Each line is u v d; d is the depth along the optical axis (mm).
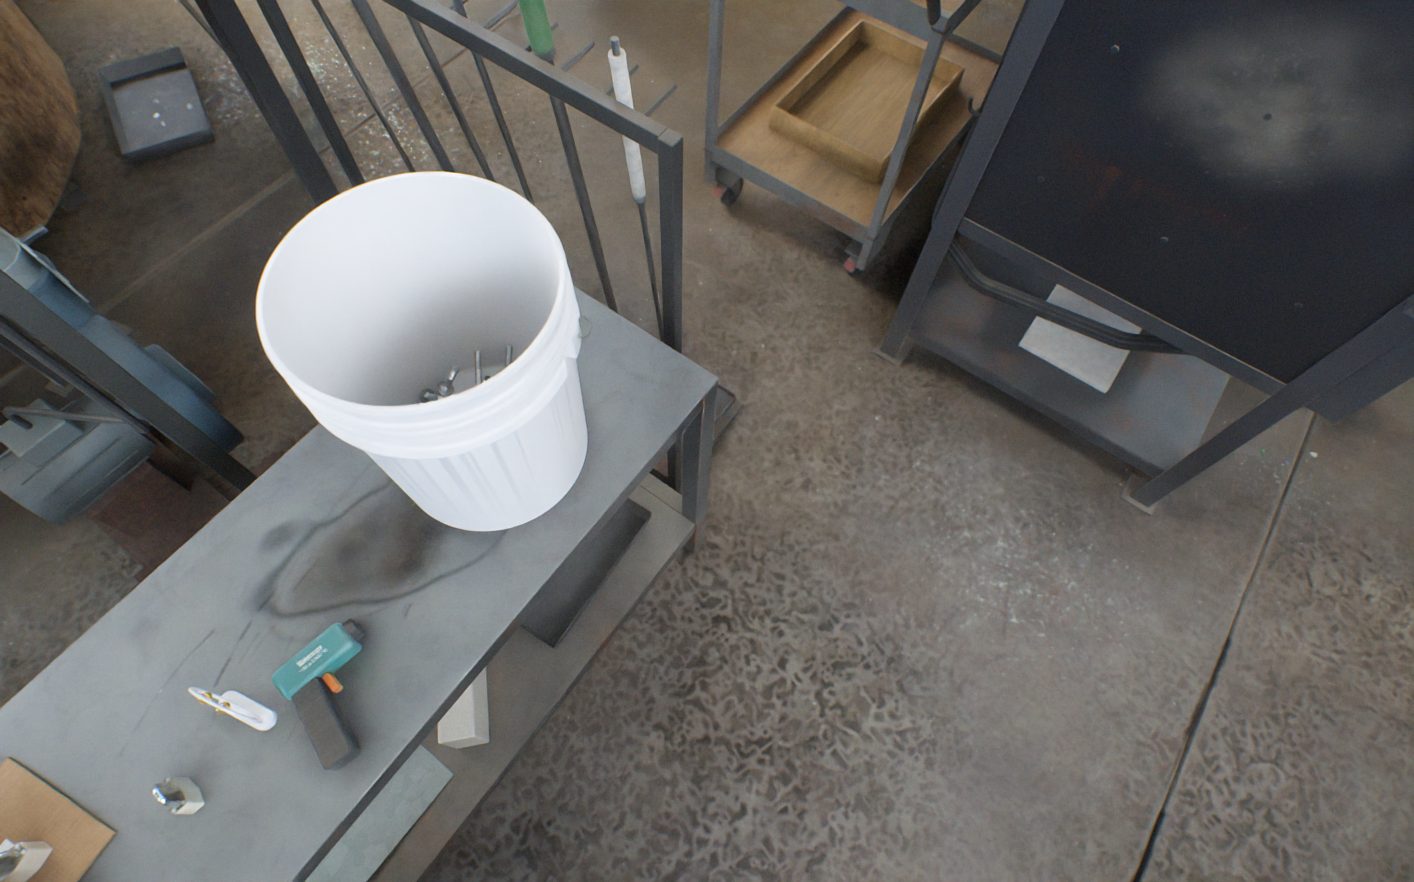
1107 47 1150
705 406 1134
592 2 2685
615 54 864
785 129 2043
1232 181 1184
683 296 2102
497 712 1395
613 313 1156
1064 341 1868
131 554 1659
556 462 919
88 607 1652
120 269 2073
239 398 1903
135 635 911
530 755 1548
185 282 2061
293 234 750
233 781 843
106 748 853
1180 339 1446
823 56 2117
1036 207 1428
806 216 2255
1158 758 1590
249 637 915
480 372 1055
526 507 954
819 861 1480
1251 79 1068
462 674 904
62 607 1650
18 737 855
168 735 862
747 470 1863
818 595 1725
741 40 2619
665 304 1177
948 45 2270
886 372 2010
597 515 1004
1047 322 1893
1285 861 1510
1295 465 1931
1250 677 1675
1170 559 1796
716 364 2002
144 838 814
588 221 1264
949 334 1890
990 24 2712
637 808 1511
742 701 1612
